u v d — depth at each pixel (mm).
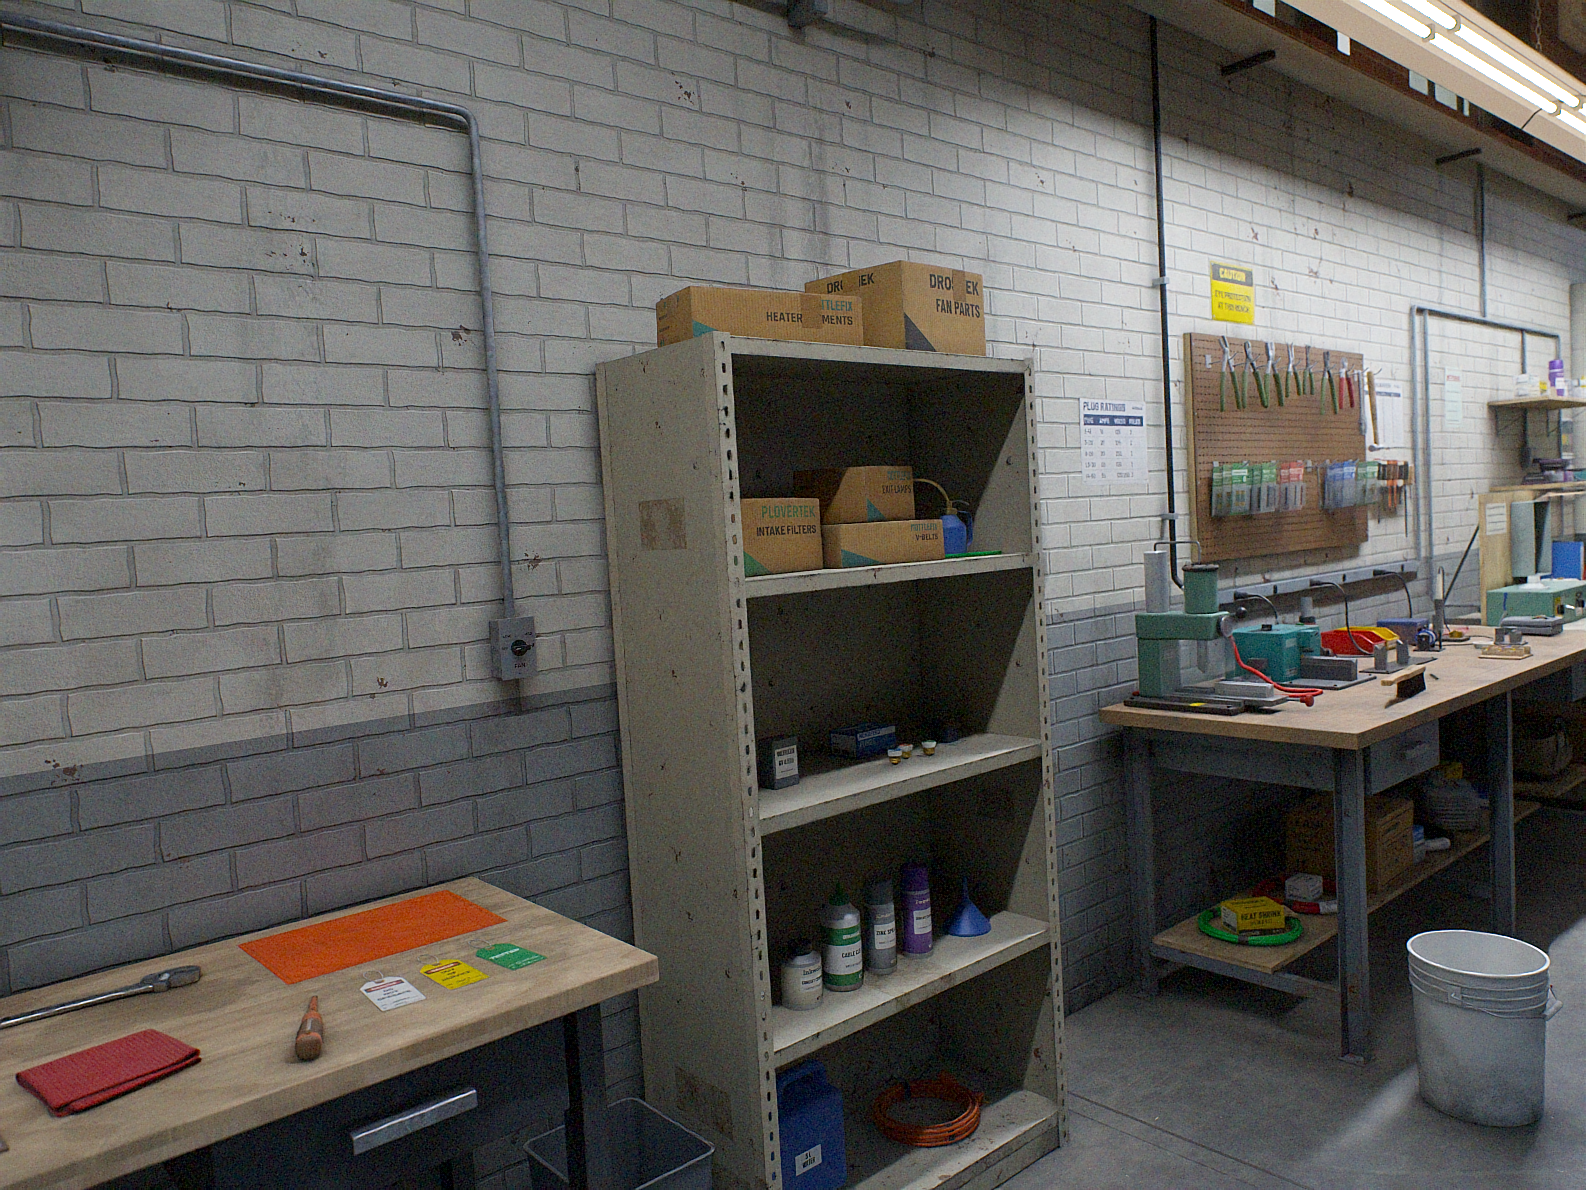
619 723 2366
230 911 1889
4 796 1686
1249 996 3471
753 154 2598
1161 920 3741
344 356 2003
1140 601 3644
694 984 2243
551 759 2275
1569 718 5275
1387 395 4860
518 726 2228
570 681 2302
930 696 2942
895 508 2492
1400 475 4834
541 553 2257
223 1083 1360
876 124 2854
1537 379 5575
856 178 2810
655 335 2428
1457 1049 2713
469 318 2154
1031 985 2772
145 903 1808
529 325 2236
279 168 1930
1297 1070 3006
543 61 2251
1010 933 2658
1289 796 4314
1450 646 4344
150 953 1813
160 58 1811
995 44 3152
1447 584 5316
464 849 2157
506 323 2204
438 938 1818
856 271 2480
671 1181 2057
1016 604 2708
